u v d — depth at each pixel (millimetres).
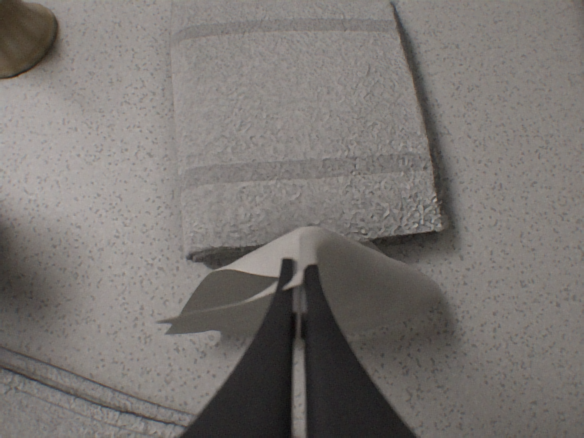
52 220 250
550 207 269
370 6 260
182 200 227
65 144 264
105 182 258
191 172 223
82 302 238
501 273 255
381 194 226
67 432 208
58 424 209
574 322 249
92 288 241
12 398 210
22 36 263
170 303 241
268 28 249
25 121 267
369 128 230
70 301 238
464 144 277
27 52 271
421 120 236
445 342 242
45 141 264
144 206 255
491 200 268
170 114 273
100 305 238
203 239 216
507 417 232
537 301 251
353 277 142
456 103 286
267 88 237
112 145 265
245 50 244
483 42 302
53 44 284
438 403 233
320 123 230
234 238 216
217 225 217
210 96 236
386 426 64
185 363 233
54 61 280
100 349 232
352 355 78
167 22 292
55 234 248
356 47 250
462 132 280
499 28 307
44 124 267
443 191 267
